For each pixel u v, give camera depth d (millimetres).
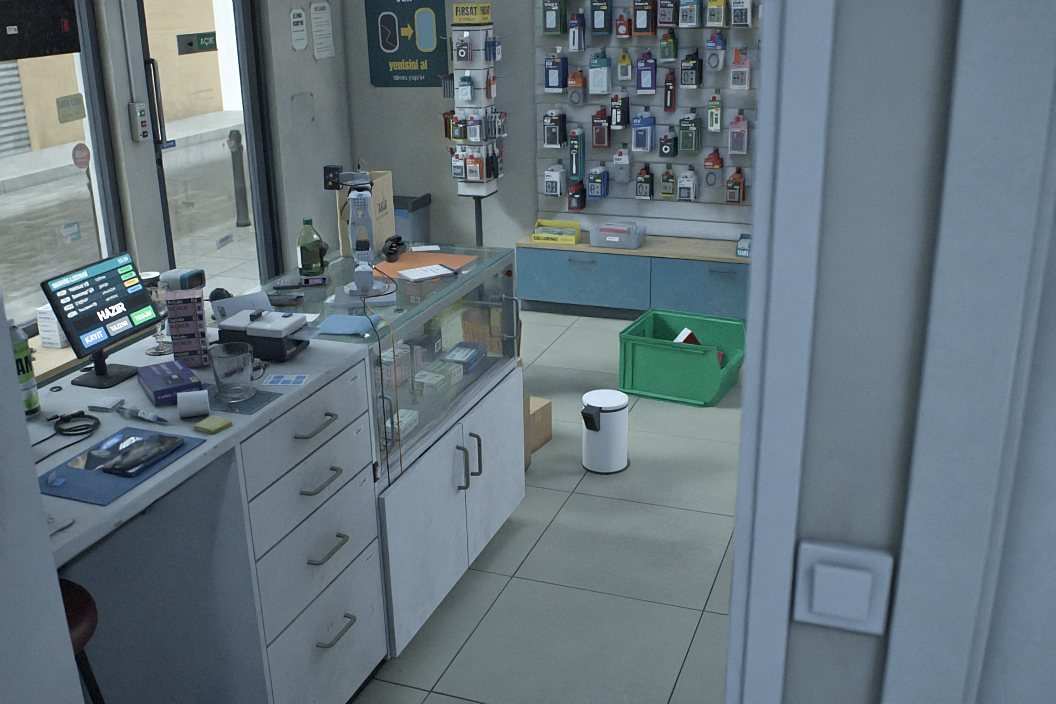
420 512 2811
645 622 3041
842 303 852
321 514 2356
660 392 4608
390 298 2783
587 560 3372
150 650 2297
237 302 2667
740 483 929
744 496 932
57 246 7564
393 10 5912
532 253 5688
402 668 2856
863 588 906
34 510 1482
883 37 777
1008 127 753
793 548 928
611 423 3879
